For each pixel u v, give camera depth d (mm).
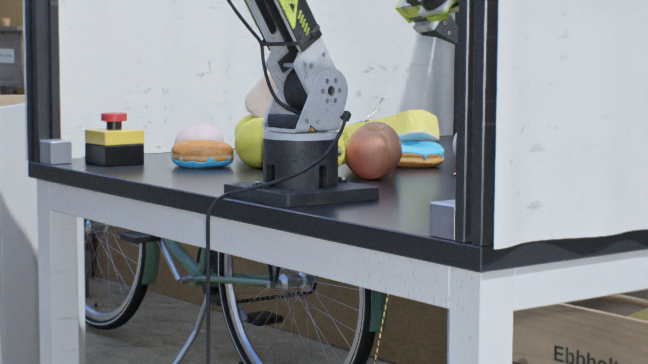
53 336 2162
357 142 1904
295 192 1648
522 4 1331
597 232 1415
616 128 1421
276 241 1644
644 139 1455
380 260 1487
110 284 5584
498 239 1331
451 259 1380
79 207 2055
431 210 1403
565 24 1371
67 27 2197
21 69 4920
